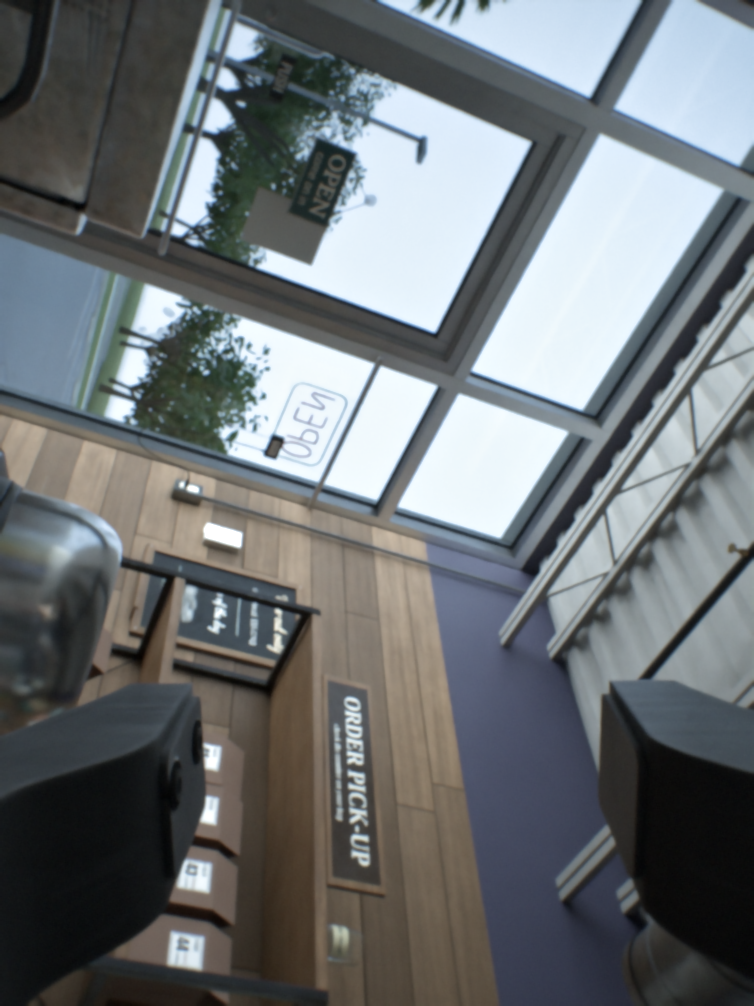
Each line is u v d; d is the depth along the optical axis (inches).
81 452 145.72
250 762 113.13
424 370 144.08
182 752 4.49
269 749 115.38
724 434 127.53
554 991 105.44
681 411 142.52
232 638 127.31
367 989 96.90
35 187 54.61
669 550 133.89
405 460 155.45
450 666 141.23
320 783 95.59
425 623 146.72
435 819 117.60
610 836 110.66
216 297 135.45
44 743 4.12
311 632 112.66
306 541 150.85
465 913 108.68
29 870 3.74
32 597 17.04
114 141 52.50
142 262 132.03
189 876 88.20
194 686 118.73
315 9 114.00
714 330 119.98
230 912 88.91
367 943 100.89
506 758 130.87
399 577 153.21
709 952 3.93
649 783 4.10
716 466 130.68
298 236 132.76
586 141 124.70
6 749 4.06
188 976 75.49
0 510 17.54
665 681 4.80
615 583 142.99
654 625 131.27
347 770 98.04
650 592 135.09
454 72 118.97
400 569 154.99
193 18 47.94
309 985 80.46
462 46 117.02
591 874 112.17
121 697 4.71
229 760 101.41
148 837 4.15
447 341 142.88
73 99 50.34
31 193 54.74
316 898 85.43
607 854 109.80
